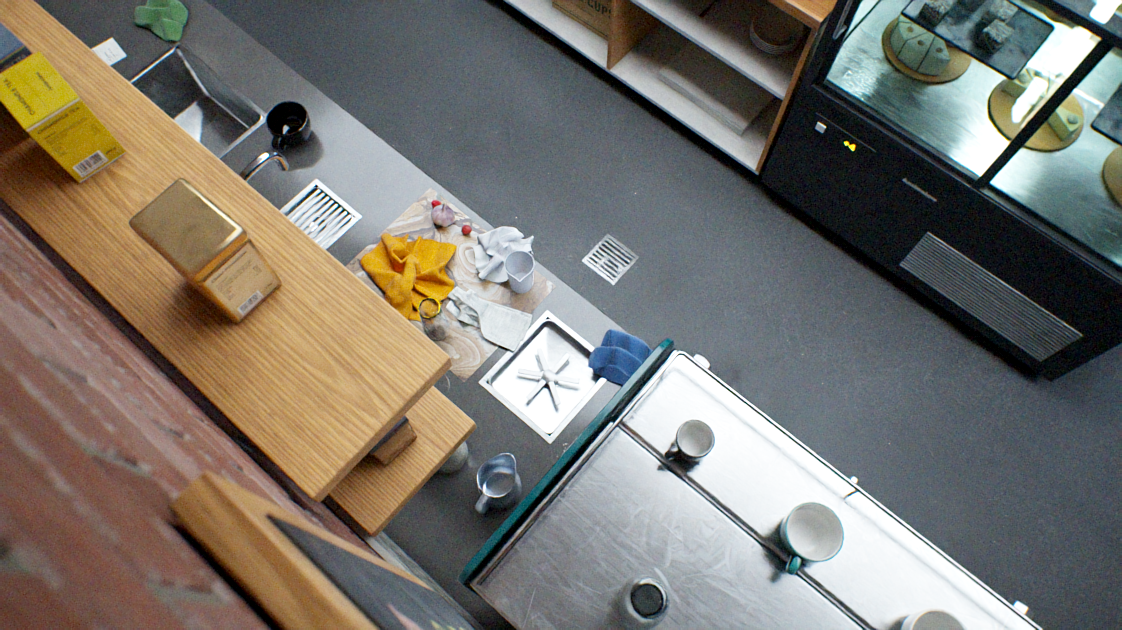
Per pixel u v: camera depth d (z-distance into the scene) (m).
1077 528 2.598
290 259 1.076
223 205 1.107
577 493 1.282
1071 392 2.775
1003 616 1.217
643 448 1.312
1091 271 2.235
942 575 1.239
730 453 1.309
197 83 2.314
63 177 1.121
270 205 1.107
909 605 1.222
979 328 2.742
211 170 1.128
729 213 3.035
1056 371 2.635
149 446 0.524
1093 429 2.725
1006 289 2.509
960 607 1.221
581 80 3.268
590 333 1.876
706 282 2.924
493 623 1.631
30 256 0.949
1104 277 2.220
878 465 2.671
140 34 2.202
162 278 1.063
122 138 1.147
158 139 1.147
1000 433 2.717
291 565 0.390
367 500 1.269
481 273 1.891
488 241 1.930
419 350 1.028
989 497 2.634
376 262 1.922
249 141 2.072
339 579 0.427
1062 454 2.691
